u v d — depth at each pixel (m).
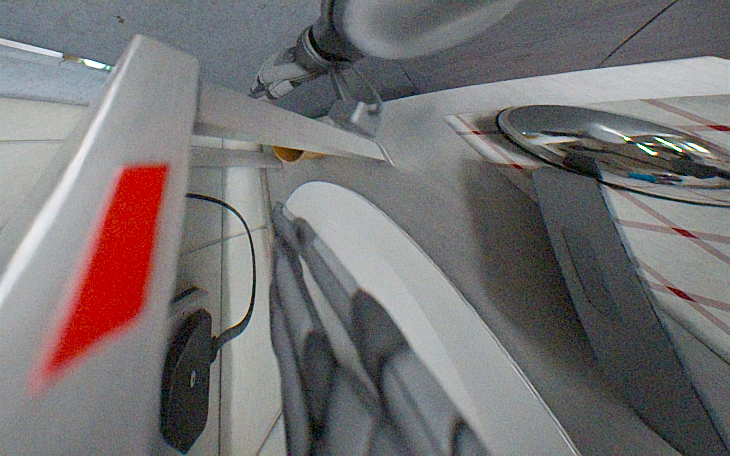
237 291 0.338
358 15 0.117
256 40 0.316
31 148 0.254
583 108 0.242
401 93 0.549
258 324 0.342
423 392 0.075
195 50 0.331
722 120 0.233
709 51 0.393
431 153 0.311
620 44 0.370
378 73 0.440
